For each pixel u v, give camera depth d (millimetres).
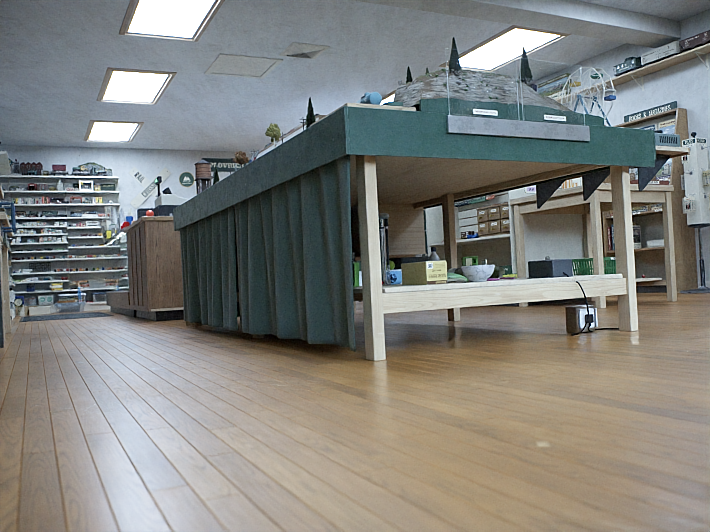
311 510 842
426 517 797
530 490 873
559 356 2191
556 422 1253
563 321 3614
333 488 931
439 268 2623
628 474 913
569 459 1005
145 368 2442
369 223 2341
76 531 799
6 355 3226
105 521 832
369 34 6485
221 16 5845
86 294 10757
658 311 3962
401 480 949
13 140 10033
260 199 3146
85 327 5467
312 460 1080
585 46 7112
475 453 1070
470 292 2532
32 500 927
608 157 2756
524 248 5297
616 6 6023
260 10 5764
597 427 1194
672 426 1166
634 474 911
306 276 2645
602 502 811
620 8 6073
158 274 5909
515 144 2548
